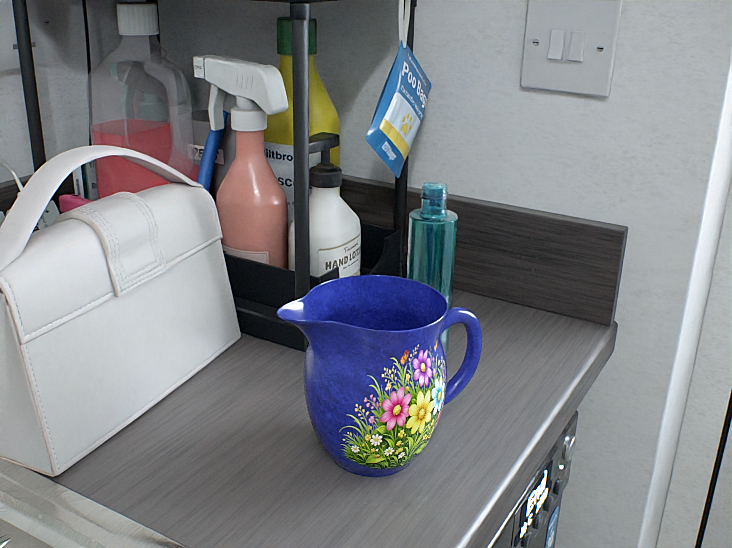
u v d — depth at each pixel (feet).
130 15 2.566
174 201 2.147
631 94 2.370
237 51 3.054
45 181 1.761
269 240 2.493
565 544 3.013
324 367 1.706
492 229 2.678
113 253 1.907
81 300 1.828
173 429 1.985
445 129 2.716
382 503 1.741
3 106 2.743
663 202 2.424
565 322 2.601
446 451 1.925
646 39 2.300
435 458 1.898
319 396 1.730
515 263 2.675
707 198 2.370
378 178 2.915
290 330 2.367
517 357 2.373
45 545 1.620
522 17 2.462
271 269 2.432
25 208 1.730
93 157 1.856
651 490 2.792
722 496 3.339
